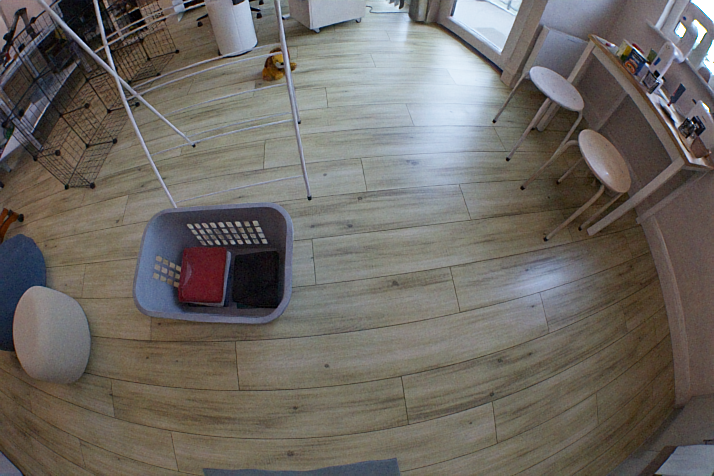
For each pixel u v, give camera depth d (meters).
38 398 0.657
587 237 1.161
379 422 0.842
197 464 0.719
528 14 1.218
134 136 1.392
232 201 1.195
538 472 0.701
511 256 1.113
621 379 0.835
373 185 1.241
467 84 1.604
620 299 1.014
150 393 0.823
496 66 1.739
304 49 1.727
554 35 1.123
